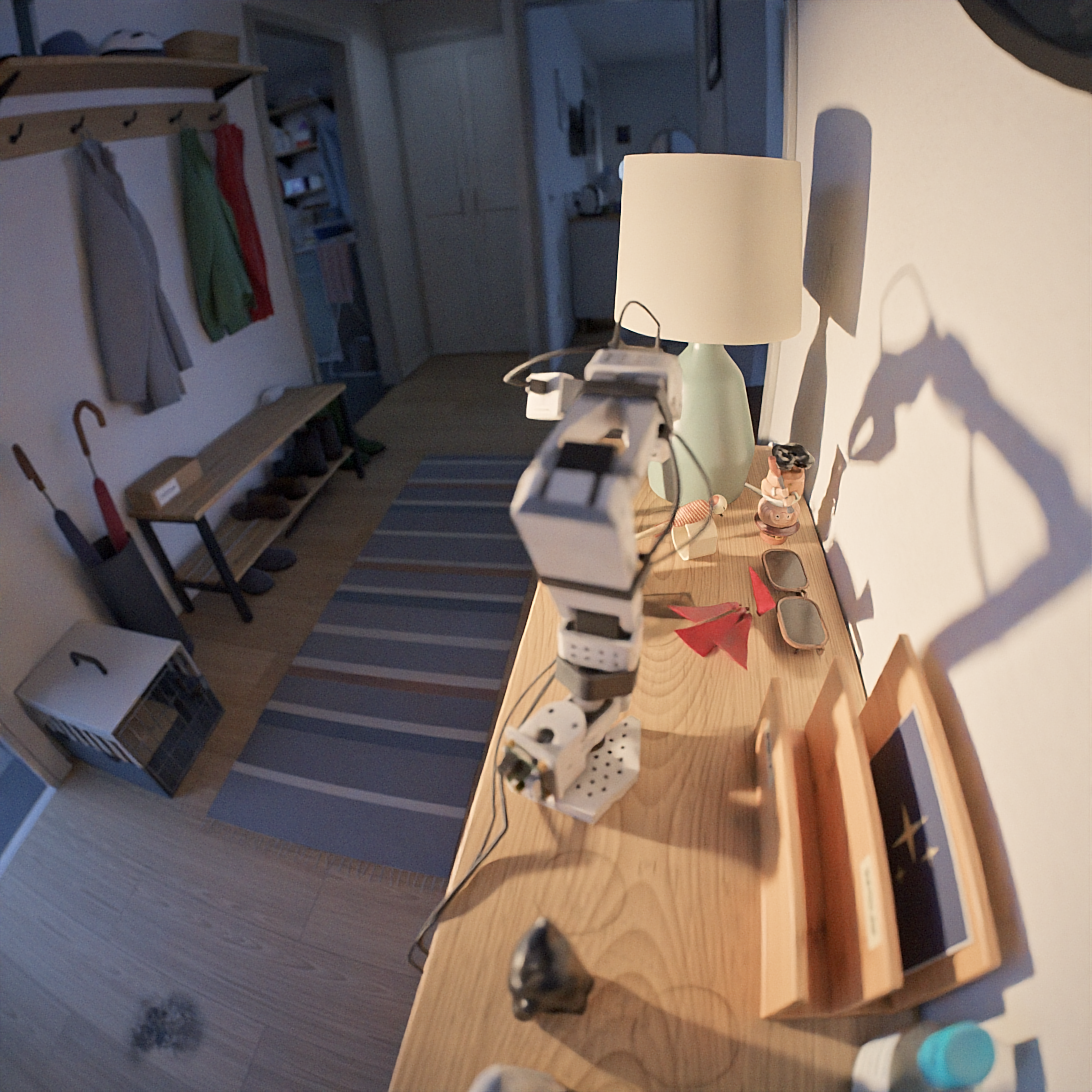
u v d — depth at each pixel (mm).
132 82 1125
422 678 1522
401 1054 250
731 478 639
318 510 2292
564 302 3625
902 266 374
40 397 1175
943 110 262
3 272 974
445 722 1398
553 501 257
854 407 510
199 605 1834
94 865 1031
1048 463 213
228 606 1821
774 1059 232
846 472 536
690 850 351
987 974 191
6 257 970
